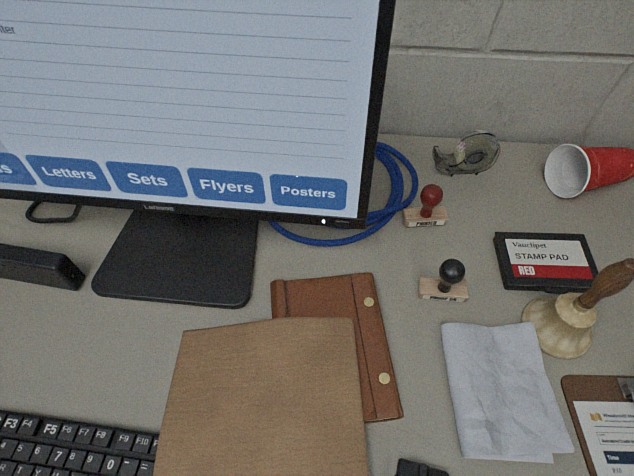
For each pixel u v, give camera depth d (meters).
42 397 0.500
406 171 0.693
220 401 0.469
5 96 0.412
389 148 0.702
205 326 0.546
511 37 0.598
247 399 0.468
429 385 0.501
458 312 0.552
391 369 0.494
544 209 0.645
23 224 0.643
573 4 0.555
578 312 0.484
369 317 0.530
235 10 0.322
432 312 0.553
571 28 0.580
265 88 0.371
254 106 0.387
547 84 0.650
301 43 0.336
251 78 0.365
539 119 0.703
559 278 0.559
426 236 0.620
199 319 0.552
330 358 0.492
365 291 0.550
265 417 0.455
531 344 0.514
